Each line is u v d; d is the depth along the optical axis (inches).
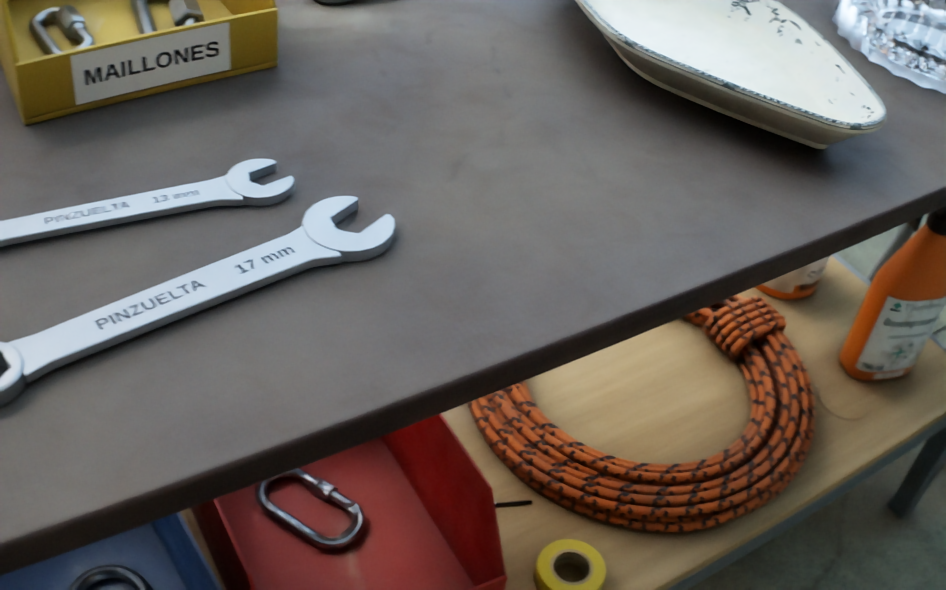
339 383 15.26
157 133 19.95
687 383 42.36
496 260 17.92
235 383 15.01
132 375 14.87
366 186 19.23
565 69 23.73
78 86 19.89
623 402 41.14
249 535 34.02
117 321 15.33
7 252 16.68
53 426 13.90
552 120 21.83
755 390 41.77
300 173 19.35
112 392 14.55
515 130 21.35
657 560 35.20
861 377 43.29
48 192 18.10
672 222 19.39
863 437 40.83
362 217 18.48
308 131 20.51
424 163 20.03
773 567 47.94
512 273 17.69
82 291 16.15
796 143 22.34
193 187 18.31
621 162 20.83
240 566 27.56
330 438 14.69
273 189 18.49
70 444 13.69
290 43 23.39
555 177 20.14
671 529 35.89
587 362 42.74
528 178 20.01
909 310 40.62
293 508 35.15
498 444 37.79
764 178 21.01
